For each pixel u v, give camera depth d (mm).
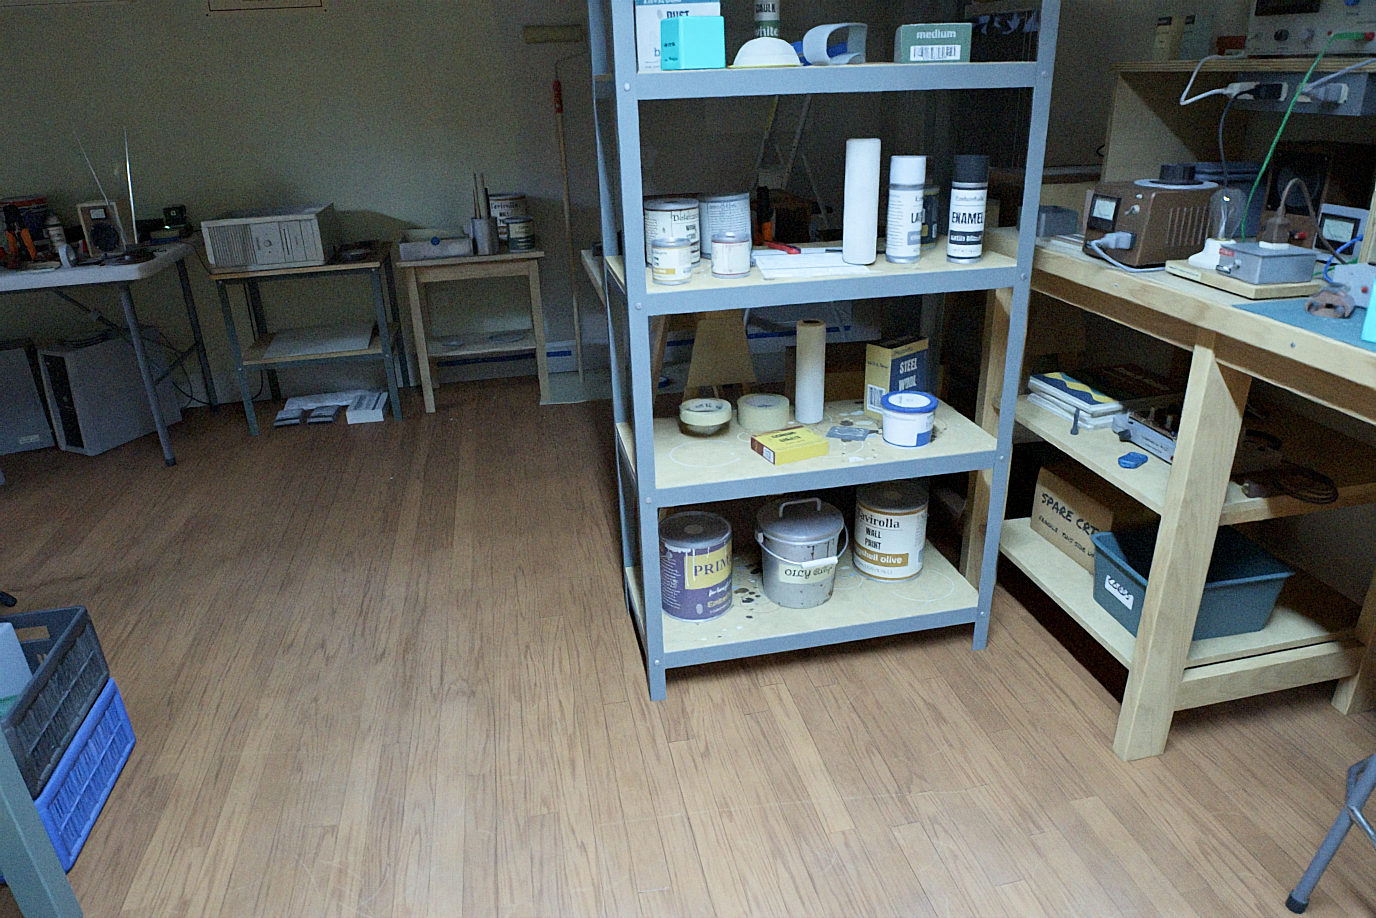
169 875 1498
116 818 1621
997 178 2212
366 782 1698
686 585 1921
